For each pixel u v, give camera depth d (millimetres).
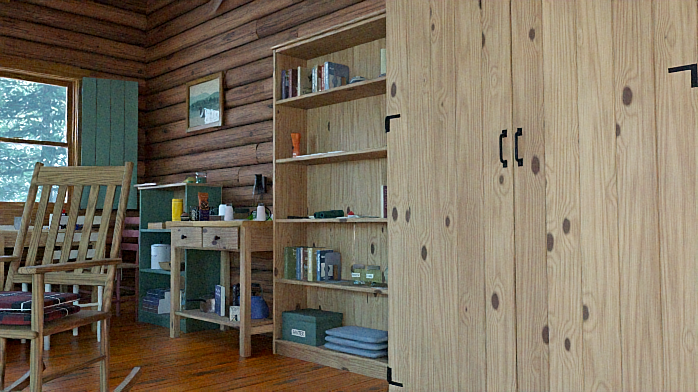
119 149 5127
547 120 2025
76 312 2371
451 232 2288
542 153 2034
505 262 2121
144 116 5493
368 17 3102
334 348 3245
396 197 2488
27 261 2608
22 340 3949
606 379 1861
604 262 1876
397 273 2472
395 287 2477
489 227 2171
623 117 1848
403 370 2434
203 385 2904
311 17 3932
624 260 1833
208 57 4840
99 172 2688
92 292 4380
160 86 5339
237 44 4518
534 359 2032
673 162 1744
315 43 3483
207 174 4735
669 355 1736
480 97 2214
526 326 2057
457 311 2259
